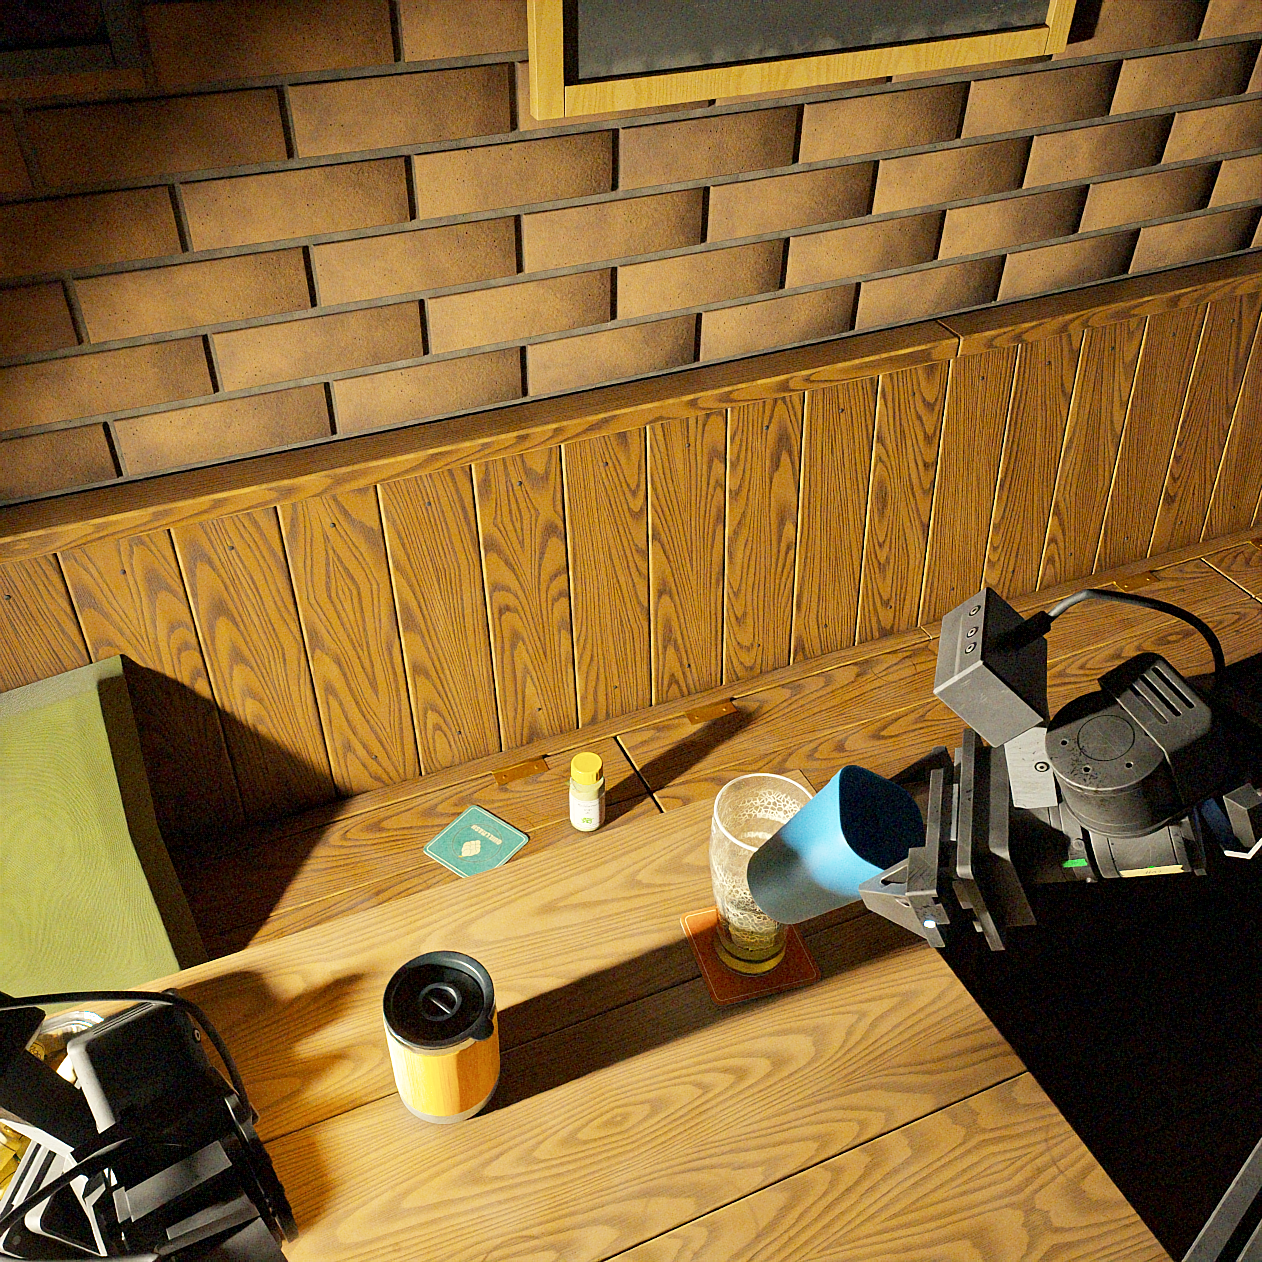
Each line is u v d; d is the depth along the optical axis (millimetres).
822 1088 943
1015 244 1624
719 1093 938
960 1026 986
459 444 1375
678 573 1615
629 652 1648
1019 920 667
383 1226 858
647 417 1459
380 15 1140
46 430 1241
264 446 1344
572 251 1360
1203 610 1896
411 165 1237
